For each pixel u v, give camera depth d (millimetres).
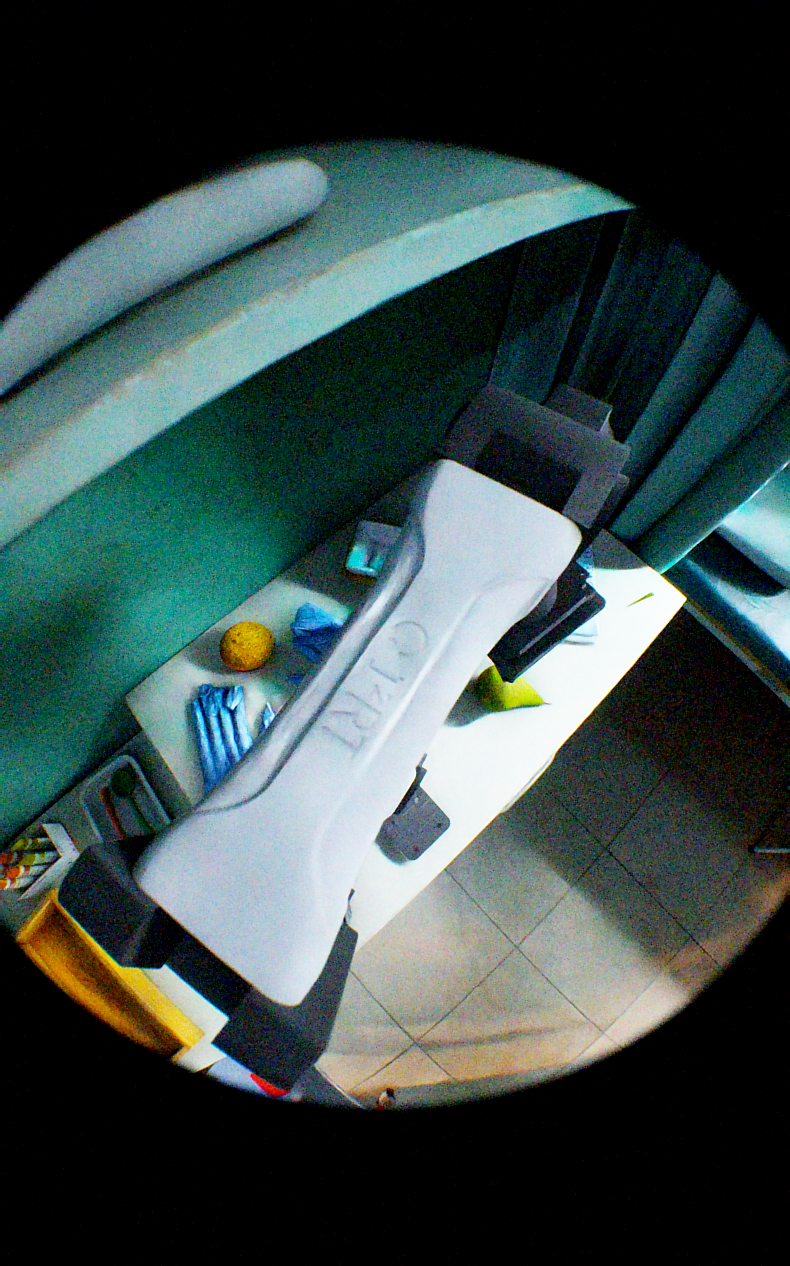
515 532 149
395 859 504
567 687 576
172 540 456
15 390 96
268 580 648
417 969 1134
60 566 374
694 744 1341
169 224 88
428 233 119
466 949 1150
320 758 125
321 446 516
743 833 1226
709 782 1294
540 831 1265
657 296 431
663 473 549
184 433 373
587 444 162
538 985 1103
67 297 83
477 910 1189
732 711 1376
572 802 1293
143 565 451
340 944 162
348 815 121
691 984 1060
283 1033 97
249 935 109
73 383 95
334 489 599
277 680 589
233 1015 99
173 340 99
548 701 569
